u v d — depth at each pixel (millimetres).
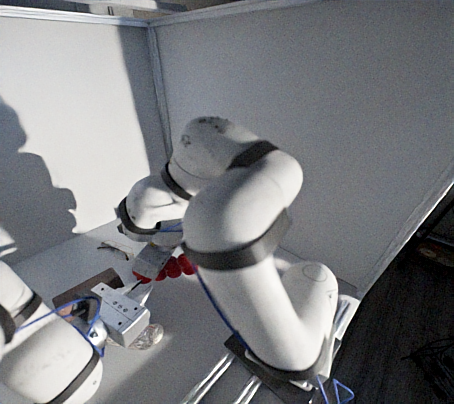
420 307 1402
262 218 186
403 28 334
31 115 578
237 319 220
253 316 203
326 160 508
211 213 176
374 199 478
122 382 447
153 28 667
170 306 581
